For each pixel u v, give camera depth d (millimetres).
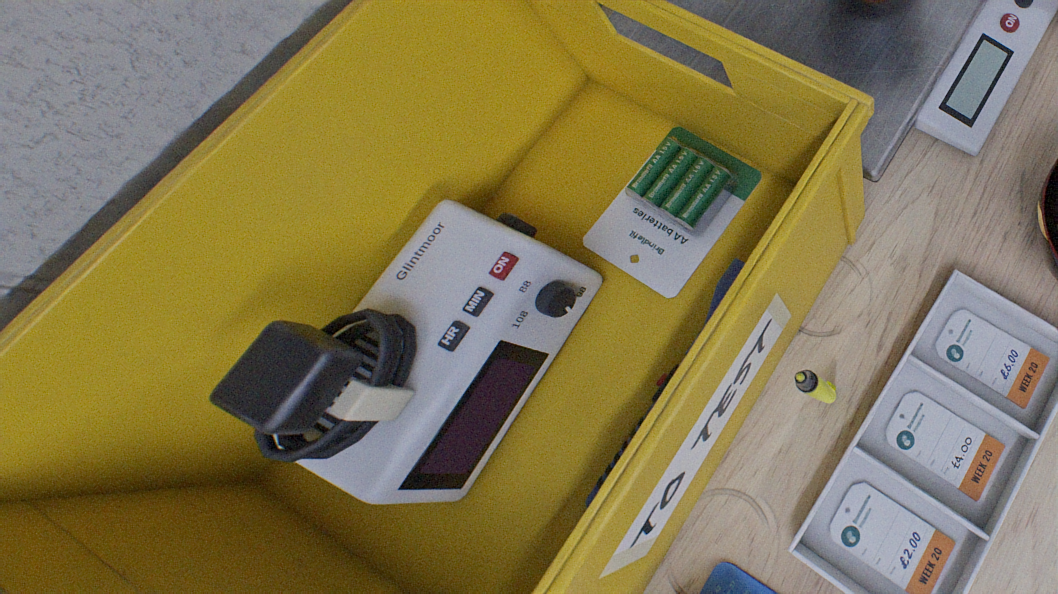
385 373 280
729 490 344
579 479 343
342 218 317
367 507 338
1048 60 449
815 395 268
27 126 243
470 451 324
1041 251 337
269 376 252
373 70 297
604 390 360
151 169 284
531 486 341
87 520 257
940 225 402
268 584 277
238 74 297
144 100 271
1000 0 439
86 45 247
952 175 415
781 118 317
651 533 282
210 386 297
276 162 277
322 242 314
